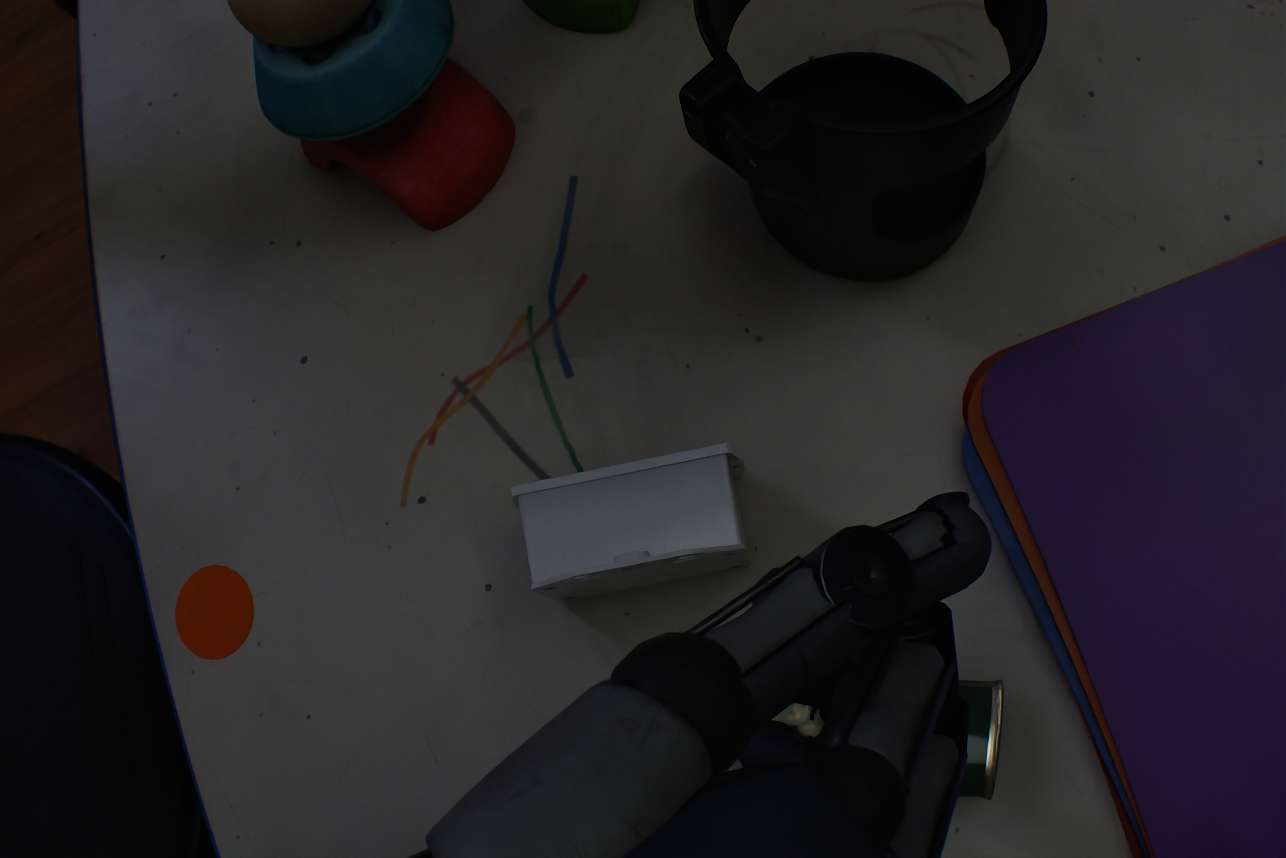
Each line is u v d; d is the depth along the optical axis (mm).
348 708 315
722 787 139
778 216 312
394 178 338
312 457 342
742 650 155
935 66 354
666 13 375
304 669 321
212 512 341
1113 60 346
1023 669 292
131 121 401
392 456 338
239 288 366
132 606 701
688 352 334
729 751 148
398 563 327
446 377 343
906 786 148
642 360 335
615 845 128
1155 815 265
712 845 129
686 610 311
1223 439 293
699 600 311
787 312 334
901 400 320
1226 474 290
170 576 337
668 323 338
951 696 183
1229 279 308
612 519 286
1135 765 271
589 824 129
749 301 336
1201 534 287
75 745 676
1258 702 269
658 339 337
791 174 254
